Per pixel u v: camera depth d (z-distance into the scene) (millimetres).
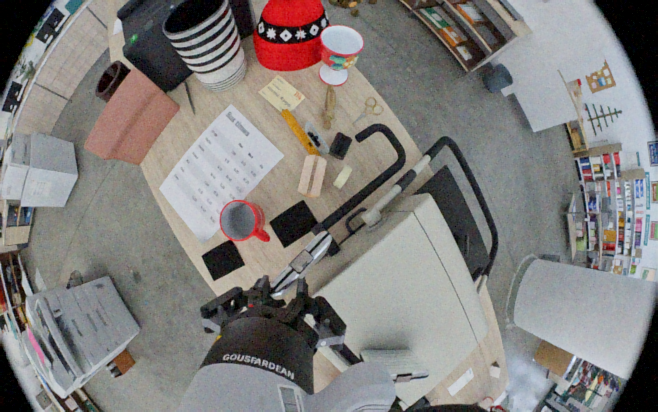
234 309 193
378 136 503
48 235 1036
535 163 1739
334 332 161
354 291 306
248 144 468
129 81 236
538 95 1271
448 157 1553
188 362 1351
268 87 468
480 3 997
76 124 1086
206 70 345
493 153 1623
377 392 68
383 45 1467
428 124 1525
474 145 1589
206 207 460
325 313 181
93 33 622
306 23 333
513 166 1669
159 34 245
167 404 1312
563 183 1885
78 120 1088
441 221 321
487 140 1611
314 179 450
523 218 1708
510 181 1663
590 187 1860
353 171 498
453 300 328
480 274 488
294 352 106
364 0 1434
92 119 1138
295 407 70
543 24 540
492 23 1069
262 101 468
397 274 313
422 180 520
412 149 515
